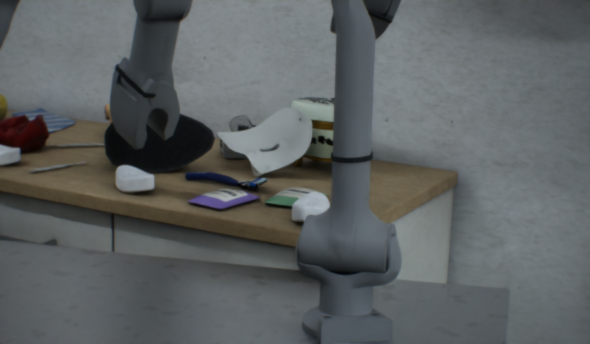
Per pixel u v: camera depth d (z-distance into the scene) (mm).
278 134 1913
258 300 1402
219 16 2142
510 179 1919
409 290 1458
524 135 1892
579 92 1830
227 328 1300
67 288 1418
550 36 1836
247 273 1509
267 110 2129
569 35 1820
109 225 1717
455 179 1937
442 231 1936
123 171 1744
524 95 1878
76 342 1236
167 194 1717
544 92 1860
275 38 2091
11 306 1341
